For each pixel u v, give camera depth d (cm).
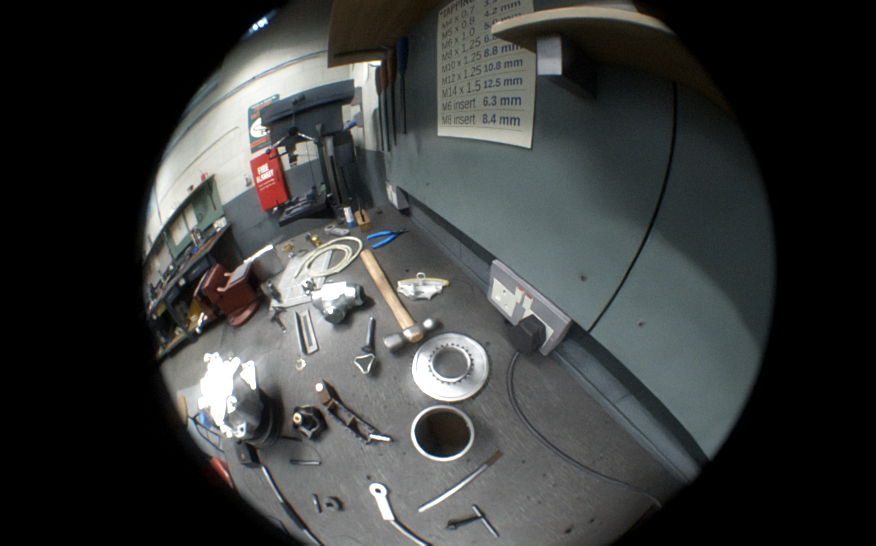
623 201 12.0
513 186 22.3
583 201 15.4
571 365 27.6
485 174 25.5
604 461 13.2
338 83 47.3
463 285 43.1
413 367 28.1
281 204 156.4
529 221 22.3
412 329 31.4
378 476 14.2
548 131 15.1
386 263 49.0
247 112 67.0
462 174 30.0
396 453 17.6
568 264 19.5
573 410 21.5
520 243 25.0
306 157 148.9
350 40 20.2
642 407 15.0
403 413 22.6
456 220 37.1
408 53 23.9
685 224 7.6
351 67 101.4
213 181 73.7
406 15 15.5
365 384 25.5
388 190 72.4
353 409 21.9
